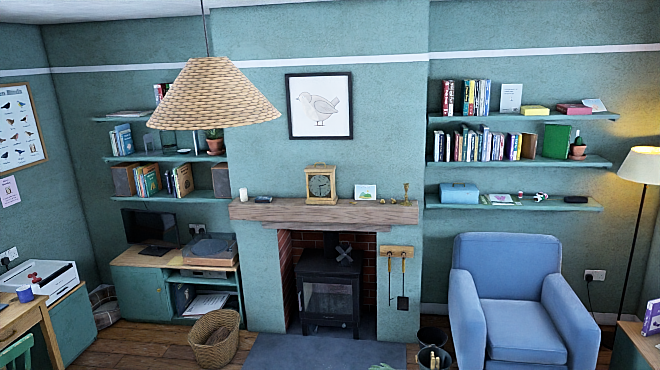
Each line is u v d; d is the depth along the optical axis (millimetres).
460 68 2913
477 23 2808
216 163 3442
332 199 2795
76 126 3546
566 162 2781
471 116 2793
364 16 2537
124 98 3395
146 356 3188
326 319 3215
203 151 3364
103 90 3403
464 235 3081
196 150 3234
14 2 2069
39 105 3327
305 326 3306
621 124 2858
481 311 2624
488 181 3126
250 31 2674
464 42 2857
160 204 3652
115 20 3205
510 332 2647
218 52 2750
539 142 2981
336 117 2751
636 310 3251
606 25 2691
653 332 2520
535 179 3066
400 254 2967
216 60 1103
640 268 3144
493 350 2557
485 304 2949
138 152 3427
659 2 2607
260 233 3122
